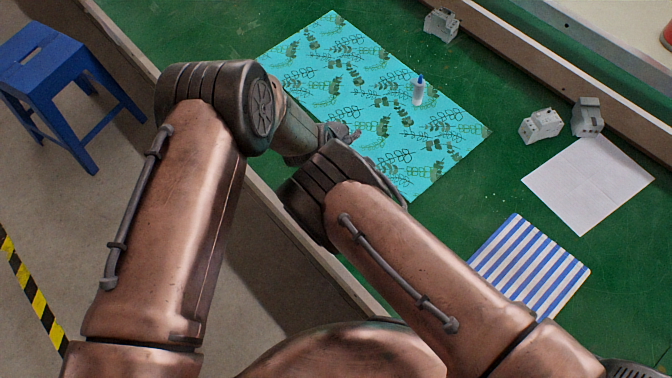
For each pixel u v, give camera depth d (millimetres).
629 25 798
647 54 765
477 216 1007
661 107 1131
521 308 352
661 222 987
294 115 613
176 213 365
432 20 1234
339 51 1253
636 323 889
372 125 1131
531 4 854
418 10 1322
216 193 396
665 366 851
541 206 1014
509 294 919
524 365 316
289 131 600
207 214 383
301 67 1229
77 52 1701
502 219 1002
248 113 434
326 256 973
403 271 385
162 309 333
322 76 1212
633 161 1060
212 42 1287
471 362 335
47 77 1641
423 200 1030
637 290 919
